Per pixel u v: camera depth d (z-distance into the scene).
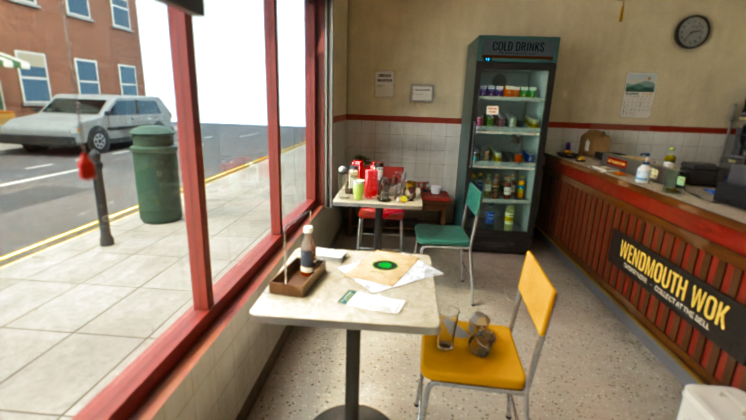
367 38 4.109
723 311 1.821
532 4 3.919
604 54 3.983
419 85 4.171
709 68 3.944
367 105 4.276
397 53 4.123
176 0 0.893
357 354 1.575
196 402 1.324
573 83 4.071
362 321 1.230
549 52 3.411
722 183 2.068
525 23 3.966
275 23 2.099
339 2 3.567
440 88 4.178
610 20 3.904
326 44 3.018
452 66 4.115
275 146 2.252
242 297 1.748
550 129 4.199
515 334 2.539
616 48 3.961
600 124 4.150
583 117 4.145
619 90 4.055
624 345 2.461
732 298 1.792
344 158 4.357
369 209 3.498
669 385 2.115
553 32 3.967
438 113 4.242
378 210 2.950
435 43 4.073
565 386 2.080
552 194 4.013
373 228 4.566
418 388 1.873
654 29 3.895
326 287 1.445
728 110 4.027
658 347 2.335
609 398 2.004
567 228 3.617
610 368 2.237
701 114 4.054
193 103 1.331
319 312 1.273
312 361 2.207
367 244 4.047
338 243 4.046
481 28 4.006
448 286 3.176
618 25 3.909
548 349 2.393
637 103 4.070
